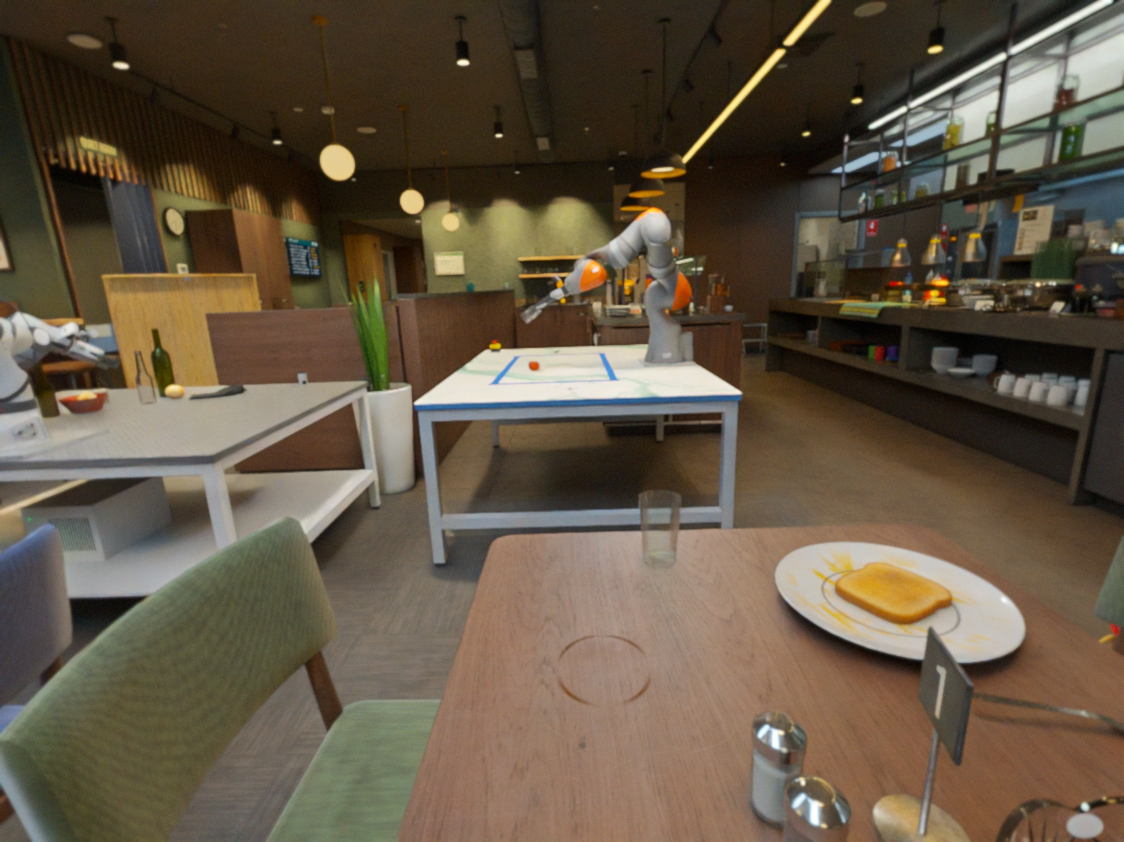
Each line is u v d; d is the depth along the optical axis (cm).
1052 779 45.8
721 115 494.1
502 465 368.1
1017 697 54.8
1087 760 47.5
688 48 440.9
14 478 164.8
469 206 844.4
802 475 329.2
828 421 450.7
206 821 124.3
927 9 390.2
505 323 752.6
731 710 54.4
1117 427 251.1
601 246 856.2
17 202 403.7
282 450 348.7
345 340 331.3
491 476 347.2
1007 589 73.4
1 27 368.9
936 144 668.7
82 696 52.4
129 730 56.8
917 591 69.2
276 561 83.6
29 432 174.8
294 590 86.1
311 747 143.7
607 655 63.2
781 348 698.4
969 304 349.5
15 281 417.5
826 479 321.3
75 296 428.4
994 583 74.9
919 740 50.1
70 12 353.1
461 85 502.8
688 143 741.8
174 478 292.1
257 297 466.1
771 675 59.0
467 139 683.2
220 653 72.3
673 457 372.0
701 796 45.4
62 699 50.4
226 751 143.4
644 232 257.2
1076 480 270.3
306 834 71.7
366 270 991.4
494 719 54.3
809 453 370.1
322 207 847.4
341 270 869.9
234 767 138.4
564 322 827.9
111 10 352.5
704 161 824.9
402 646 183.4
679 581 78.3
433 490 226.6
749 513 278.2
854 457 358.6
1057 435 303.9
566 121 623.6
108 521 203.0
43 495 273.2
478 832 43.1
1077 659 59.8
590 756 49.7
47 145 408.1
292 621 85.2
